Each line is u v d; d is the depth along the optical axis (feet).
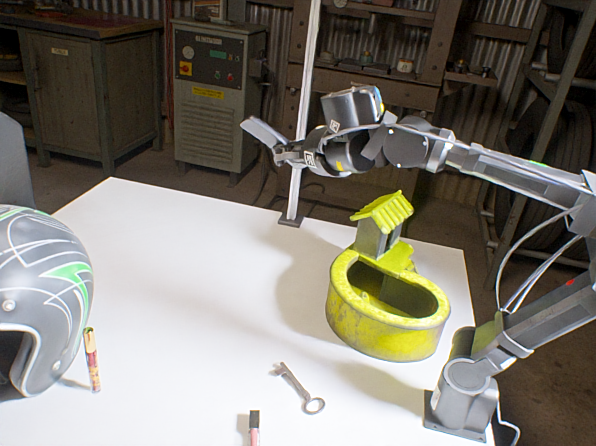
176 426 2.262
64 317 2.191
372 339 2.750
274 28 9.926
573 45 5.910
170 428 2.248
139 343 2.700
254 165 11.160
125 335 2.742
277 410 2.408
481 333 2.267
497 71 9.296
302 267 3.562
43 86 8.957
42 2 9.924
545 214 7.093
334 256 3.749
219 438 2.232
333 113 2.005
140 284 3.165
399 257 3.223
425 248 4.026
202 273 3.352
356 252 3.206
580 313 1.916
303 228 4.086
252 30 8.681
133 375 2.497
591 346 6.752
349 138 2.031
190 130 9.688
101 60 8.441
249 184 10.202
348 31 9.632
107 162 9.361
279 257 3.646
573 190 1.757
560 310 1.946
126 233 3.694
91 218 3.830
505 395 5.750
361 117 1.993
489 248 8.186
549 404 5.705
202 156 9.871
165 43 10.646
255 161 11.384
